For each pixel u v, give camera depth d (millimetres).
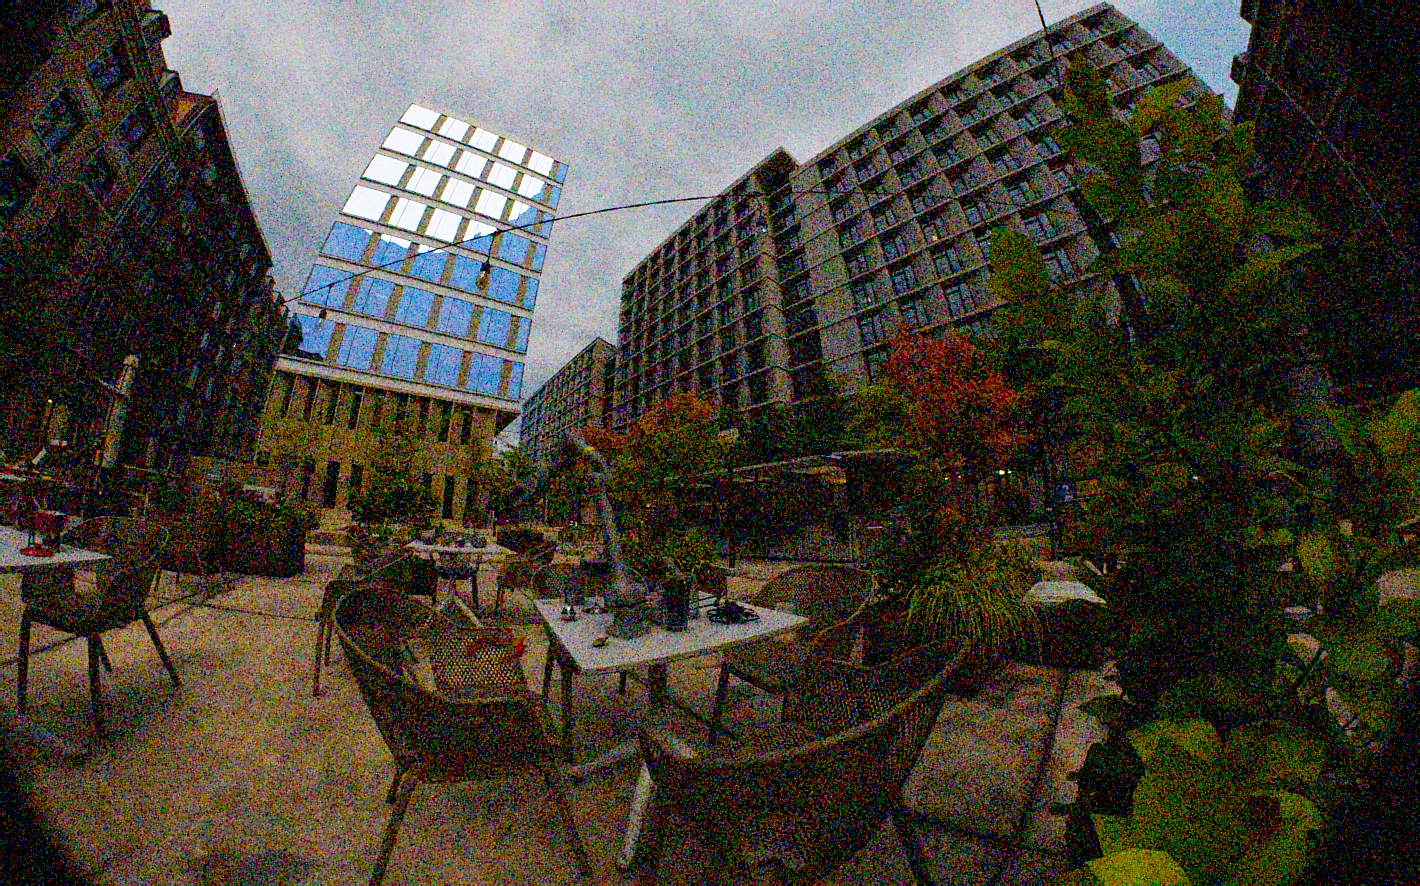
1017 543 2386
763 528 9031
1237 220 113
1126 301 883
